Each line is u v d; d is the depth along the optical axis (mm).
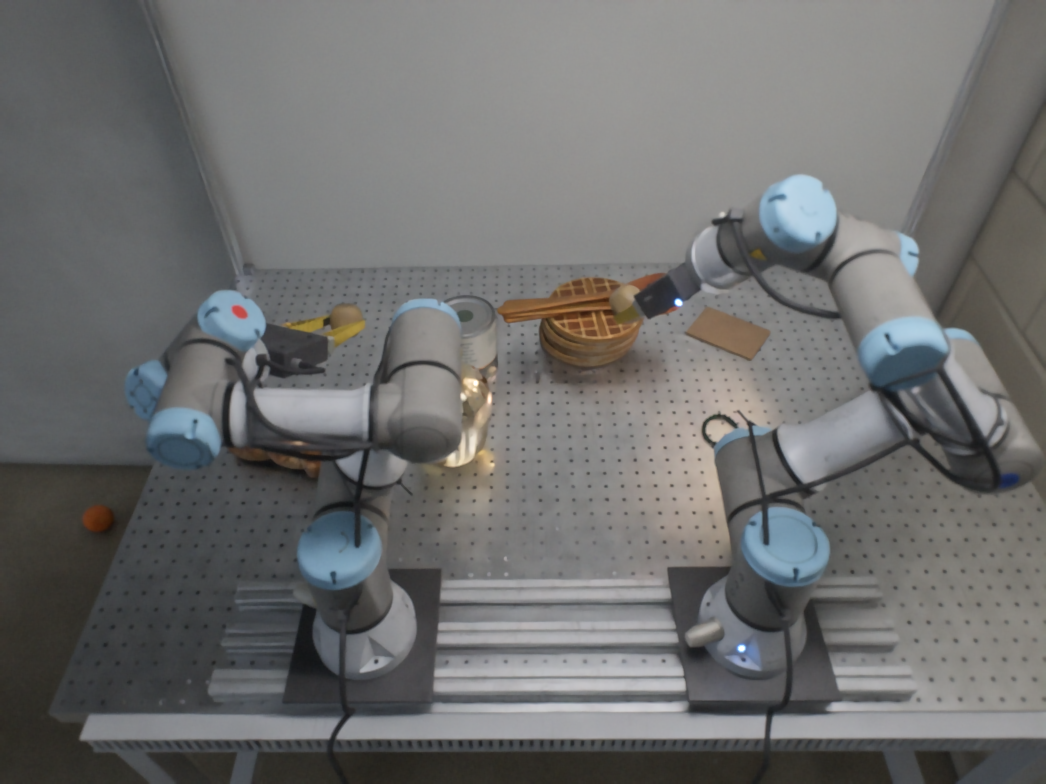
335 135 1357
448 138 1360
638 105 1313
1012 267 1482
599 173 1408
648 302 829
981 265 1587
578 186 1428
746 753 1699
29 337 1954
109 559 2096
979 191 1535
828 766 1676
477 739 908
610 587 1009
